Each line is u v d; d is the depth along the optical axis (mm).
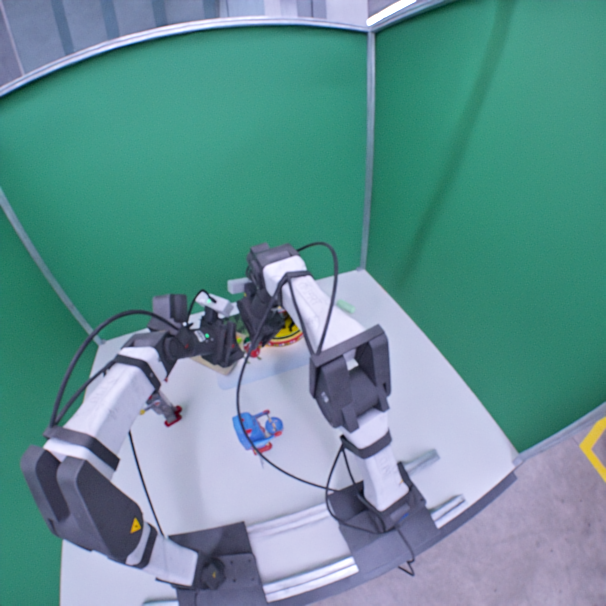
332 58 534
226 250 865
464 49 304
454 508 393
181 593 284
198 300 482
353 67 566
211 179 685
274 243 917
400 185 711
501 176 382
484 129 369
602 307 252
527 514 765
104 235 649
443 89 408
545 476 876
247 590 302
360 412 294
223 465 544
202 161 638
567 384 334
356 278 1098
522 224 375
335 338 277
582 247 268
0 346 378
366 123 710
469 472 468
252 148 665
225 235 827
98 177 534
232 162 674
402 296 904
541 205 322
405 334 835
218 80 497
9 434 331
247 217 813
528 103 258
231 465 545
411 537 362
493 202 425
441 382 678
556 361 358
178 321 394
